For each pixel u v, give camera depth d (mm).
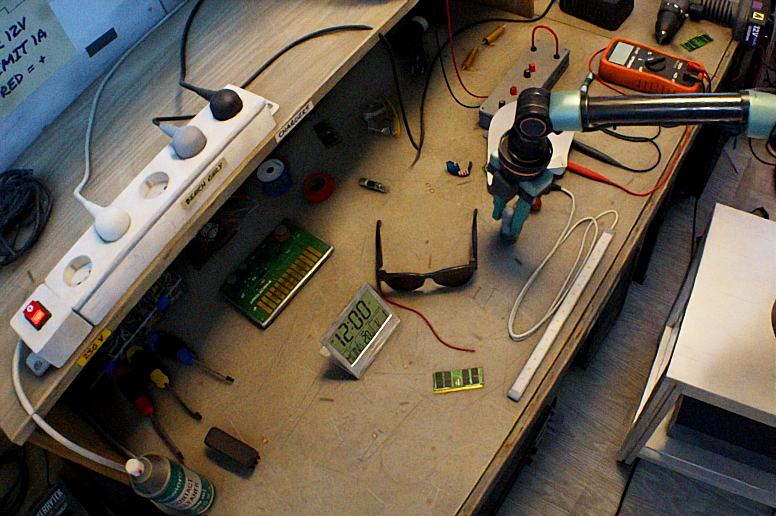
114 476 775
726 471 1306
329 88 786
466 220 993
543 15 1213
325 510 798
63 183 773
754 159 1894
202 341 963
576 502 1481
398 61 1214
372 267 978
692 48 1104
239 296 975
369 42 809
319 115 1173
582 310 880
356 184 1069
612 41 1087
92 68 866
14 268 712
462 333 895
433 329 904
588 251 926
